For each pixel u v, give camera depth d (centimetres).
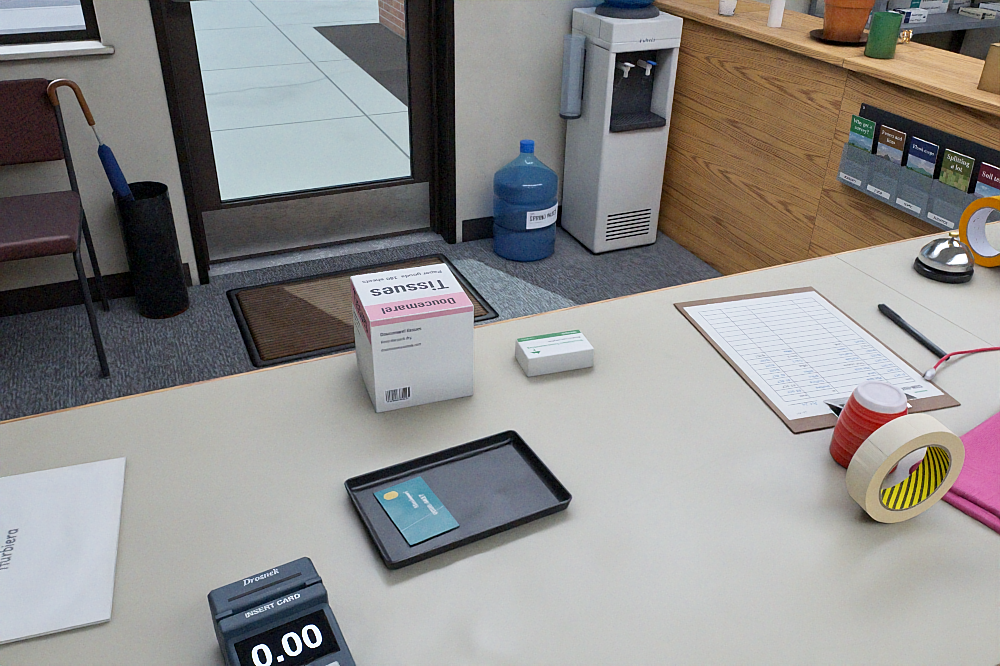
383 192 360.6
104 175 299.2
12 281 303.8
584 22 330.0
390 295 98.3
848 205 278.3
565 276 344.0
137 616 73.5
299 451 93.2
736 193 329.8
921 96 244.9
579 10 332.9
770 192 311.8
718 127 332.3
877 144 262.0
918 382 106.6
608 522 84.5
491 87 342.0
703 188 348.6
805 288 128.3
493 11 327.4
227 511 84.9
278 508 85.4
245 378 105.4
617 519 84.9
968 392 105.4
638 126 335.4
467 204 363.1
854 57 265.0
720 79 325.7
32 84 268.3
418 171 362.6
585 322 118.9
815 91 282.1
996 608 75.8
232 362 284.7
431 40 335.2
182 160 307.0
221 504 85.7
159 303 305.6
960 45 428.5
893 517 84.5
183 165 308.0
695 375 107.7
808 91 285.0
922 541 82.9
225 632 65.1
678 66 348.6
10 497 85.5
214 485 88.2
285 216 348.2
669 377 107.2
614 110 342.9
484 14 326.5
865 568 79.7
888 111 256.6
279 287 329.7
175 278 305.5
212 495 86.9
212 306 317.6
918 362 111.3
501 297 327.6
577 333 110.7
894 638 72.8
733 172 329.1
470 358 100.2
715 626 73.6
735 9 333.5
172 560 79.1
